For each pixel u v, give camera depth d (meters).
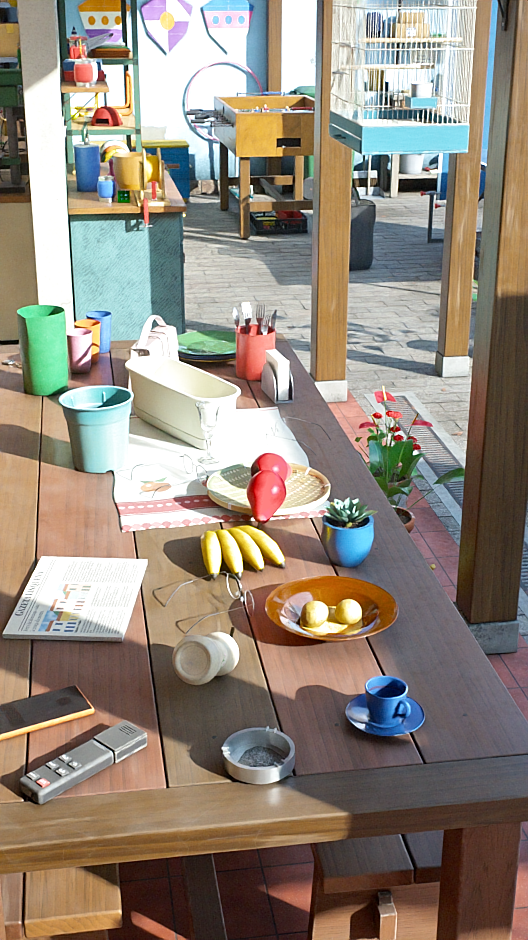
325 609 2.021
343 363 5.415
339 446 2.833
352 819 1.593
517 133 2.888
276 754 1.694
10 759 1.697
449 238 5.591
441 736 1.748
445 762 1.695
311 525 2.425
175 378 3.019
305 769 1.676
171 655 1.957
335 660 1.944
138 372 2.923
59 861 1.548
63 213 5.270
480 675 1.902
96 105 7.940
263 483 2.375
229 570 2.239
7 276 6.000
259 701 1.833
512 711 1.808
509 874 1.774
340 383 5.442
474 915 1.794
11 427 2.952
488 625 3.388
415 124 2.734
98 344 3.438
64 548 2.326
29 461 2.744
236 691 1.858
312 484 2.587
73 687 1.849
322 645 1.988
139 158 5.946
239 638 2.008
